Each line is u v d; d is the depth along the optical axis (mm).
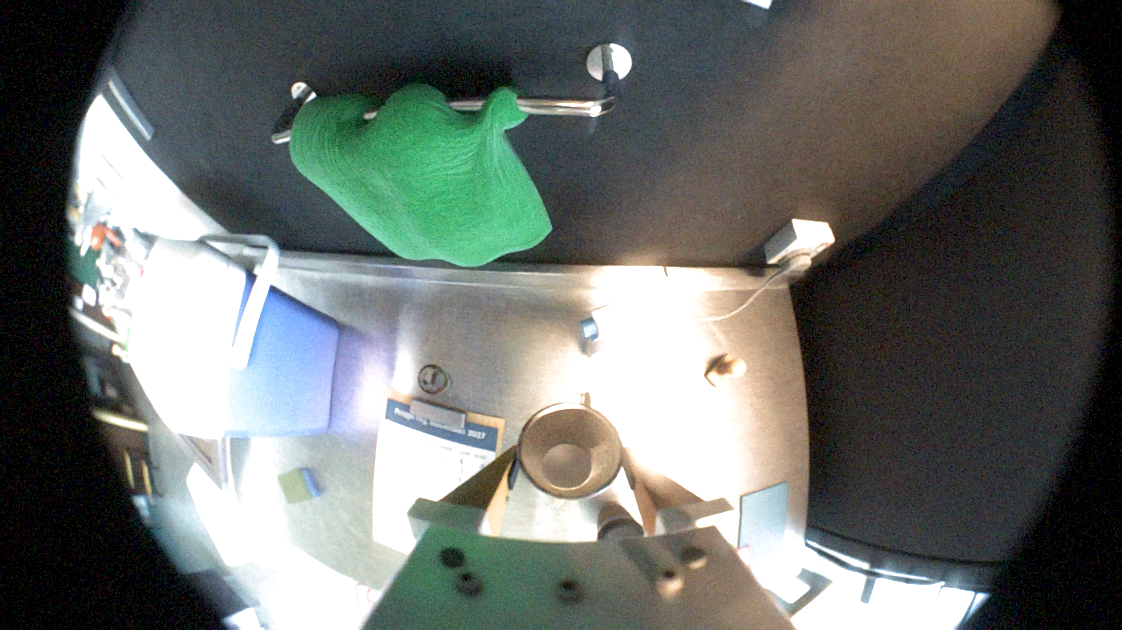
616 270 485
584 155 277
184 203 227
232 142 173
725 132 244
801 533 310
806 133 232
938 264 240
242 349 186
